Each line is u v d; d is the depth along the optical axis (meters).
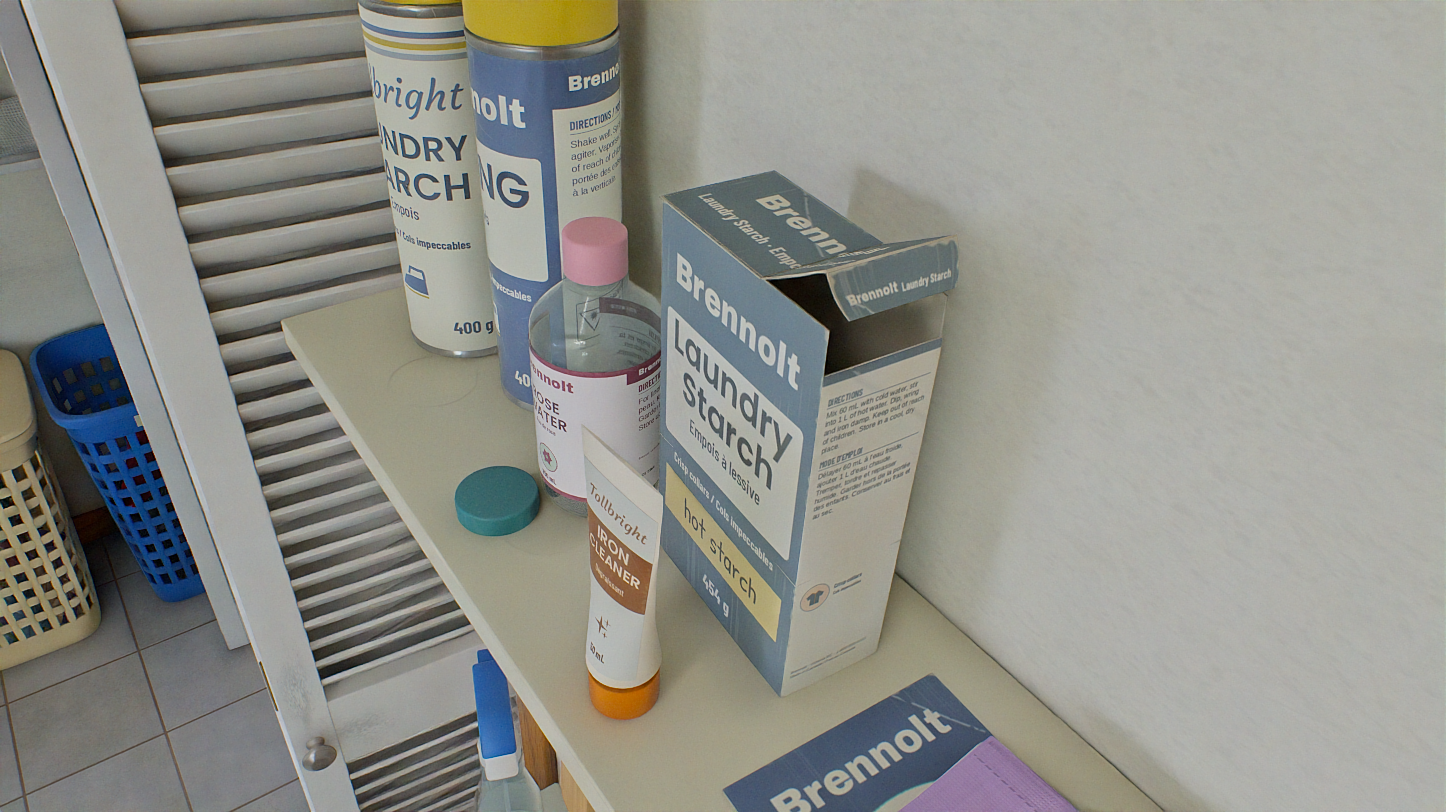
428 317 0.552
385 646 1.045
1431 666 0.266
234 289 0.714
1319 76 0.242
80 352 2.193
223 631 2.176
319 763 0.967
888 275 0.290
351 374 0.548
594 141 0.447
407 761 1.174
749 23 0.410
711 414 0.368
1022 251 0.333
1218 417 0.294
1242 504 0.296
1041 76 0.305
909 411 0.330
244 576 0.839
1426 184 0.231
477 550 0.447
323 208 0.721
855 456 0.328
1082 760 0.375
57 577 2.110
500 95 0.428
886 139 0.368
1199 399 0.297
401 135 0.490
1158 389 0.307
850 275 0.284
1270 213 0.262
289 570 0.916
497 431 0.514
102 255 1.641
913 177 0.363
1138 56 0.278
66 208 1.578
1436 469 0.249
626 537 0.331
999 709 0.392
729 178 0.457
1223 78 0.261
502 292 0.493
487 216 0.475
